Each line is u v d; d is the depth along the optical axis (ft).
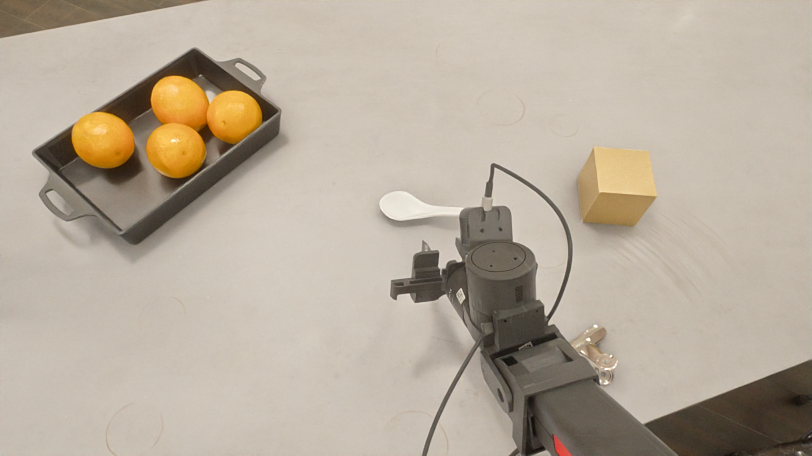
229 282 2.435
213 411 2.161
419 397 2.213
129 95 2.771
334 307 2.392
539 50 3.228
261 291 2.419
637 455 1.172
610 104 3.034
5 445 2.077
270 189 2.686
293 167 2.755
